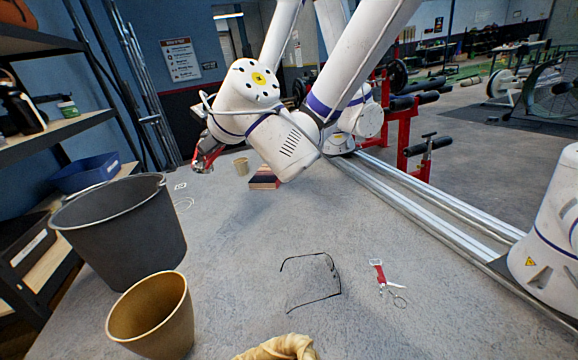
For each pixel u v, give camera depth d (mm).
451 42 11973
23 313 668
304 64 6271
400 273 613
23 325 950
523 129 3387
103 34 3055
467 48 12420
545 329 455
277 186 1124
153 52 3734
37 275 777
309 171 1239
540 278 475
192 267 748
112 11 1978
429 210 816
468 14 11669
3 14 975
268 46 926
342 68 431
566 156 400
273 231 845
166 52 3779
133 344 410
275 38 918
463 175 2563
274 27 914
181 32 3749
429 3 10815
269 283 649
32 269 809
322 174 1185
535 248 471
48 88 1729
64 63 2017
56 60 1918
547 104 4172
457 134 3597
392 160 3152
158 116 1432
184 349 498
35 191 1369
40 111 1230
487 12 11952
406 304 537
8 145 782
